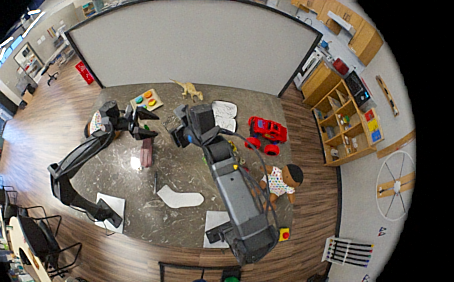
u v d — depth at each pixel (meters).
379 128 0.431
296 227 1.216
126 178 0.682
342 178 1.253
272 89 0.813
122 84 0.889
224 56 0.636
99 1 2.289
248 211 0.232
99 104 0.844
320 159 1.477
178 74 0.807
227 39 0.524
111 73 0.763
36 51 1.588
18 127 1.794
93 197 0.643
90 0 2.062
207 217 0.615
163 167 0.702
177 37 0.537
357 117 0.926
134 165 0.704
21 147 1.561
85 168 0.695
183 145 0.456
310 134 1.599
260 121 0.621
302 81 1.636
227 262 1.136
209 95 0.845
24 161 1.449
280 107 0.829
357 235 0.616
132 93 0.861
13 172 1.338
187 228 0.608
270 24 0.375
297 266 1.025
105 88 0.895
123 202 0.631
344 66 0.766
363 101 0.612
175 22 0.448
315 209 1.264
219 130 0.333
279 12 0.285
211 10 0.374
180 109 0.396
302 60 0.500
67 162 0.299
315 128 1.635
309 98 1.631
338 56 0.957
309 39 0.354
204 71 0.767
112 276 1.019
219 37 0.520
